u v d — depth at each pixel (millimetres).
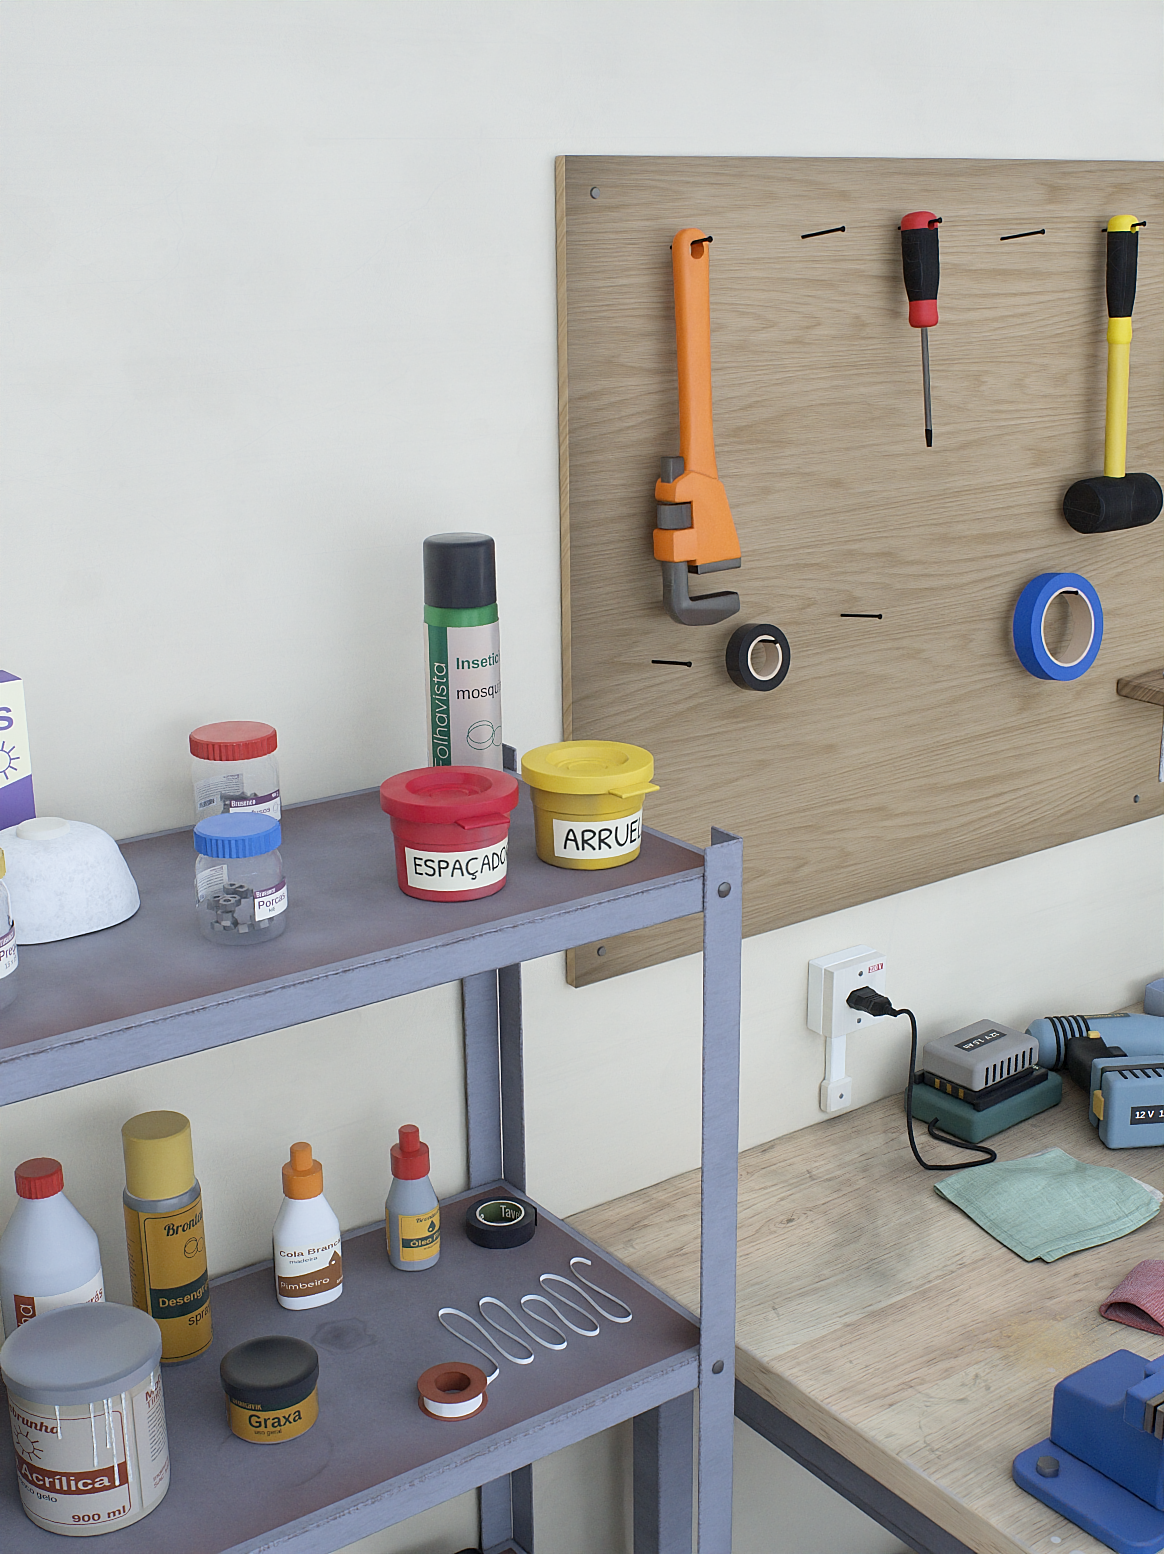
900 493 1850
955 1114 1961
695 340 1613
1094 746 2115
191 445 1427
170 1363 1473
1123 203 1942
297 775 1547
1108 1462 1412
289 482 1482
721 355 1682
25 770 1341
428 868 1309
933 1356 1598
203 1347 1485
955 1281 1709
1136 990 2296
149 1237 1440
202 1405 1428
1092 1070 1981
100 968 1210
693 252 1613
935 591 1909
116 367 1379
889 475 1835
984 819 2033
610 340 1609
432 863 1307
